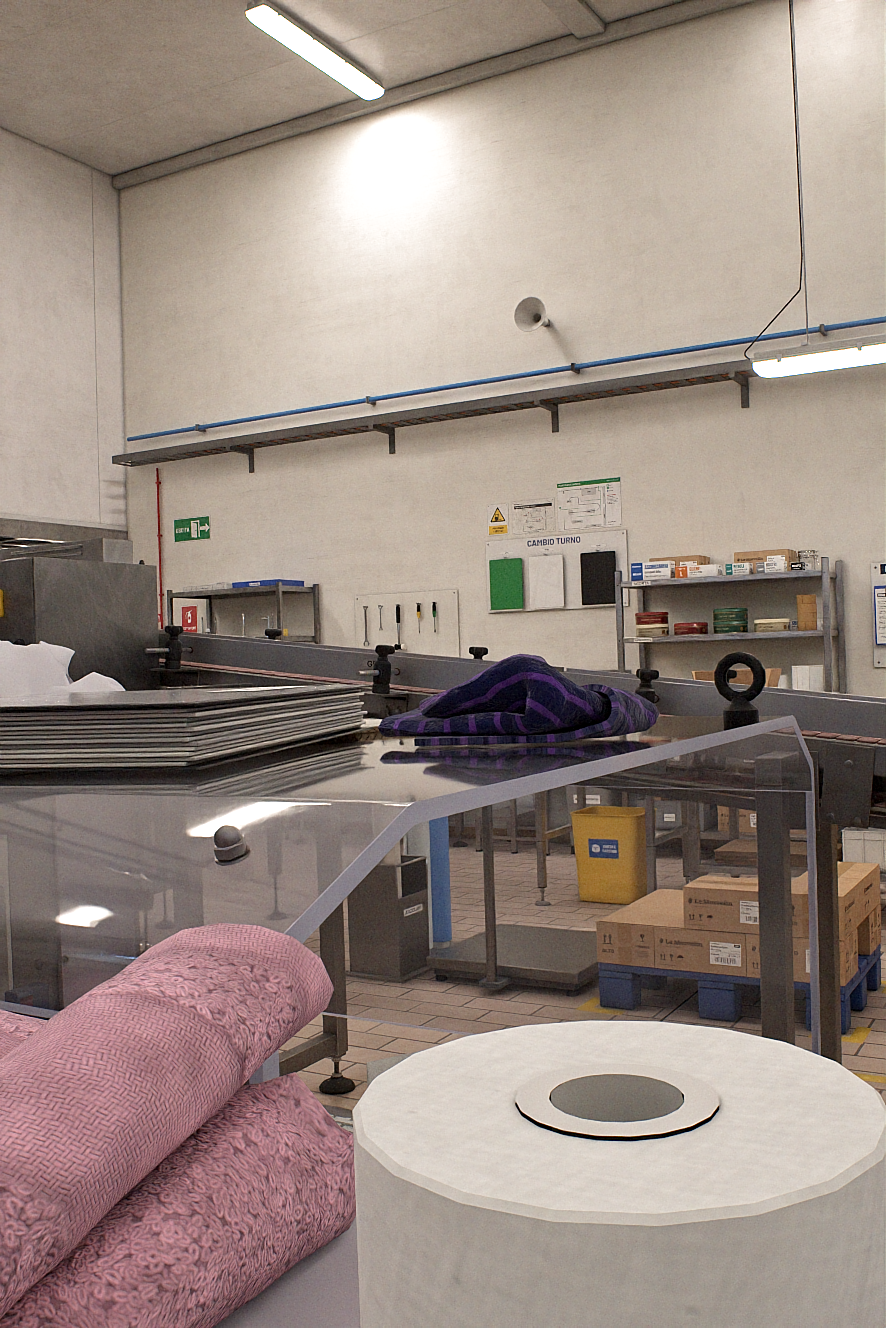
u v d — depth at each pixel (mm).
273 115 8349
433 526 7982
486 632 7799
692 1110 103
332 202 8342
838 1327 87
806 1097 105
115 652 2938
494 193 7717
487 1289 87
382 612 8173
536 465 7603
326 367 8388
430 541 7995
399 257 8079
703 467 7068
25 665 881
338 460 8349
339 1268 191
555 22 7216
